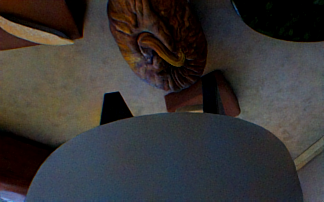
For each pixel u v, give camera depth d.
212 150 0.090
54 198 0.087
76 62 0.166
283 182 0.095
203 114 0.099
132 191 0.082
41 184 0.093
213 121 0.097
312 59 0.198
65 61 0.164
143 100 0.190
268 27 0.170
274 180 0.093
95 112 0.188
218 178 0.086
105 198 0.082
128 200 0.081
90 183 0.085
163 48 0.146
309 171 0.256
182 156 0.087
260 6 0.162
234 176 0.088
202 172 0.086
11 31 0.133
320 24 0.176
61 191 0.087
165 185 0.083
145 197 0.081
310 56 0.196
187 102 0.183
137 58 0.150
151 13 0.137
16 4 0.131
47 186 0.090
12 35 0.138
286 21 0.171
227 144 0.093
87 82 0.174
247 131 0.099
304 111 0.225
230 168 0.089
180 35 0.148
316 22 0.175
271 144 0.101
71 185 0.086
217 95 0.121
